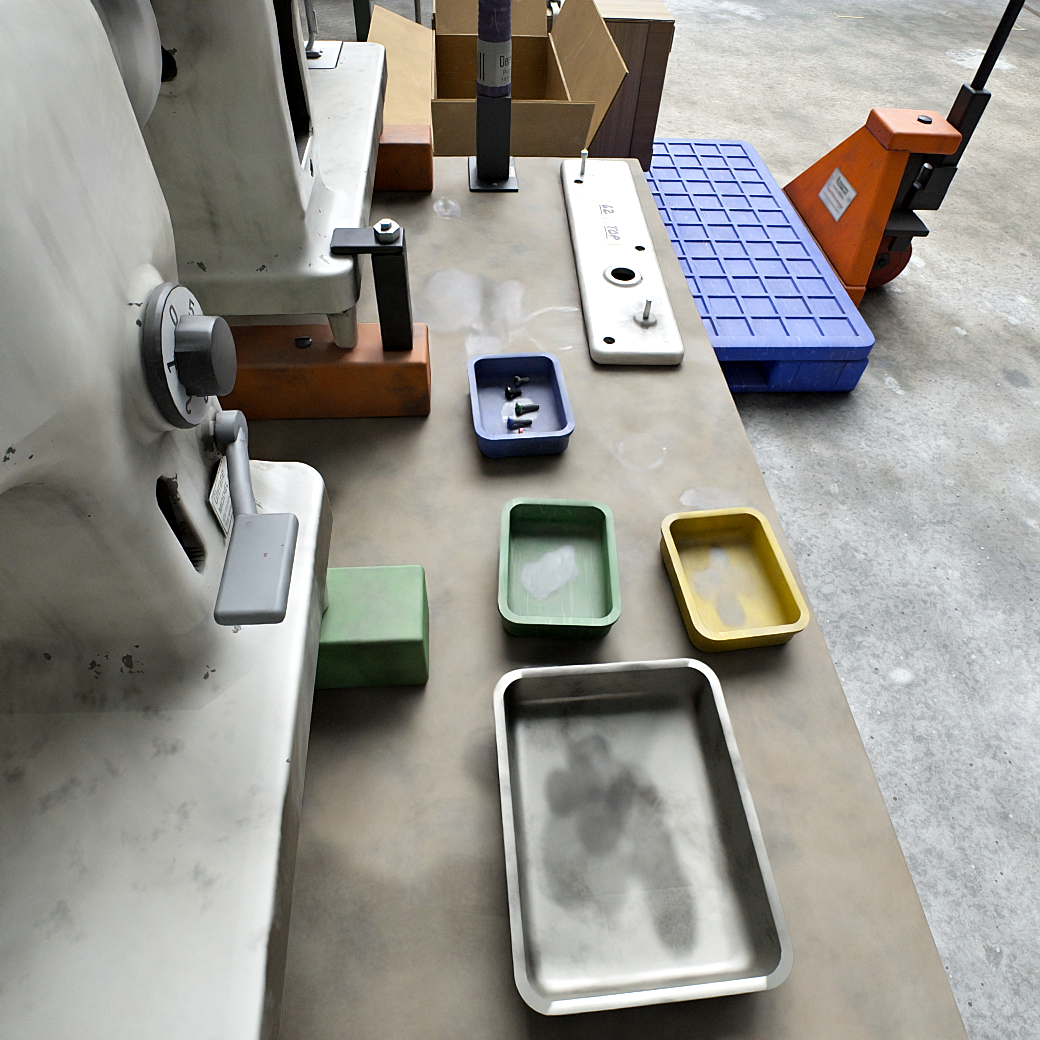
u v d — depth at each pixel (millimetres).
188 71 377
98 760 270
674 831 400
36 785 263
